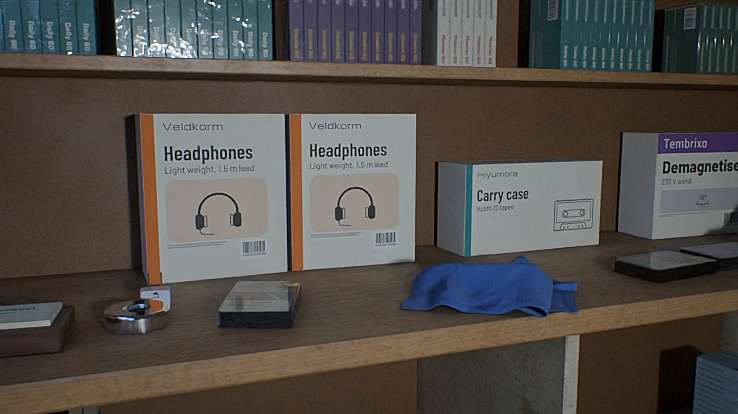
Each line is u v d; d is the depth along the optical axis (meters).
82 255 0.827
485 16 0.864
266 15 0.762
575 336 0.682
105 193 0.827
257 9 0.758
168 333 0.596
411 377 1.026
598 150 1.101
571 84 0.976
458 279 0.696
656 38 1.116
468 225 0.916
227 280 0.788
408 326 0.616
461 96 0.994
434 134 0.985
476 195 0.915
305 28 0.778
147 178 0.751
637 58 0.967
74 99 0.800
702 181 1.070
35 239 0.805
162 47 0.721
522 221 0.950
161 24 0.718
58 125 0.798
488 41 0.868
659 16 1.112
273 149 0.805
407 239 0.882
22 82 0.778
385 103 0.950
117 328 0.591
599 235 1.085
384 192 0.862
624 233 1.104
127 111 0.824
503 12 1.001
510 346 0.777
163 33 0.720
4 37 0.669
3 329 0.539
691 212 1.070
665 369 1.225
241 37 0.754
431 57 0.863
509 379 0.782
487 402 0.833
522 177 0.940
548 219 0.967
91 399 0.501
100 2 0.797
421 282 0.732
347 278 0.798
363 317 0.643
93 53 0.694
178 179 0.765
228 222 0.795
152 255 0.764
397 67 0.797
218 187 0.785
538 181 0.952
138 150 0.787
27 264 0.805
